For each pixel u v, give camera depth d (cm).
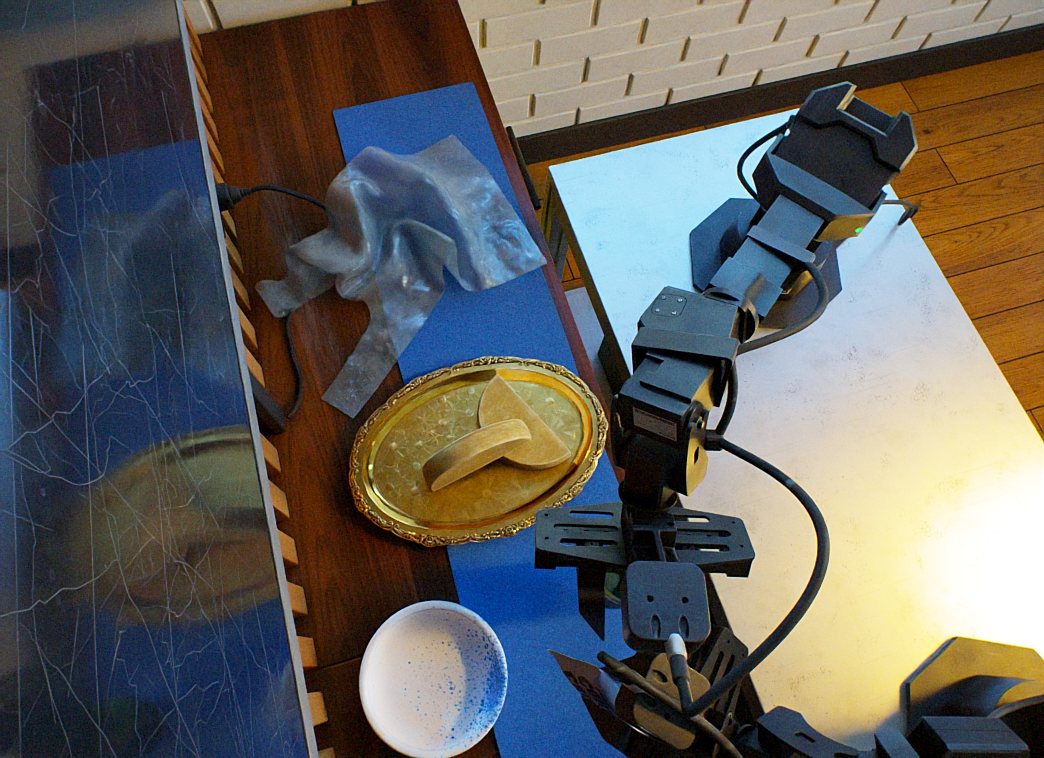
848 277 103.5
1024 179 181.9
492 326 99.4
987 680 80.5
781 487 91.7
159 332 33.3
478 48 141.7
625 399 46.6
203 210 49.3
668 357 47.9
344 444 92.8
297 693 40.8
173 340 35.1
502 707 81.8
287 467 91.4
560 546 50.7
